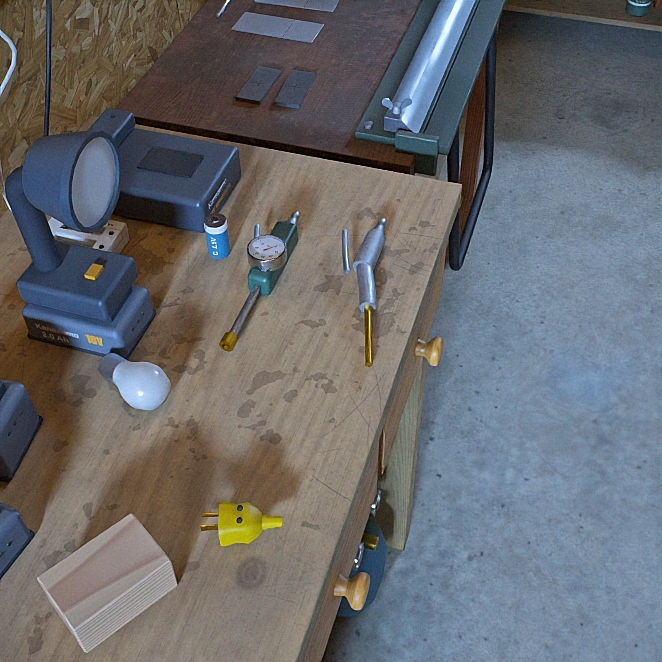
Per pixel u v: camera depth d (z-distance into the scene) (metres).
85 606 0.679
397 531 1.678
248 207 1.073
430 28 1.339
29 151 0.759
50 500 0.796
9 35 1.012
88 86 1.197
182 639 0.707
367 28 1.421
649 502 1.791
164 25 1.369
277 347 0.918
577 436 1.904
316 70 1.337
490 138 1.597
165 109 1.271
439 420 1.938
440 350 1.028
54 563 0.754
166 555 0.709
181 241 1.032
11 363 0.908
